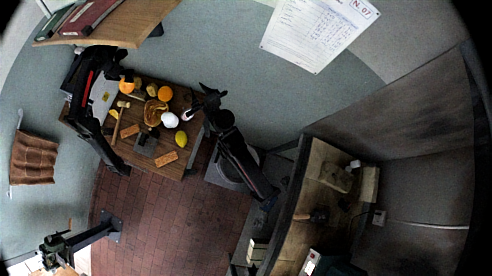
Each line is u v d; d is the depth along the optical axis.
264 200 0.507
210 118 0.512
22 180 0.289
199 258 1.421
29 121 0.355
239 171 0.614
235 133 0.518
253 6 0.283
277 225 0.767
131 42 0.233
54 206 0.654
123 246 1.278
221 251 1.475
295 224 0.705
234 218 1.561
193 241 1.447
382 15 0.151
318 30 0.283
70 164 0.870
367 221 0.738
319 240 0.712
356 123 0.574
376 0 0.129
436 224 0.238
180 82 0.787
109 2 0.217
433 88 0.179
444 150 0.297
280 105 0.711
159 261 1.332
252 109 0.853
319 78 0.447
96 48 0.298
